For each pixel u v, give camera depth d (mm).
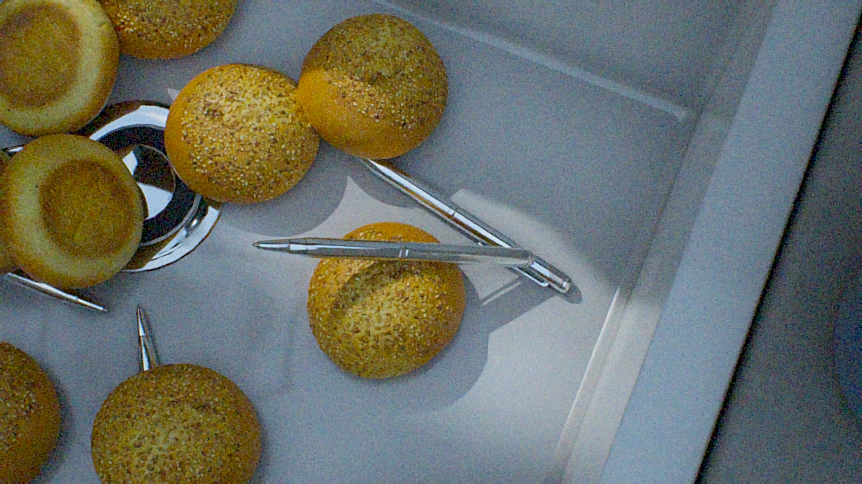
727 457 398
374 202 646
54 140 597
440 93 637
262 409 617
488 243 632
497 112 658
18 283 629
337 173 650
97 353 626
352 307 596
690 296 422
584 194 646
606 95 660
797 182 433
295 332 628
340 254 583
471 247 609
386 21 637
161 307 632
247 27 674
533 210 644
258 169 622
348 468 609
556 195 646
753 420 401
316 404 618
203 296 633
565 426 613
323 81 621
